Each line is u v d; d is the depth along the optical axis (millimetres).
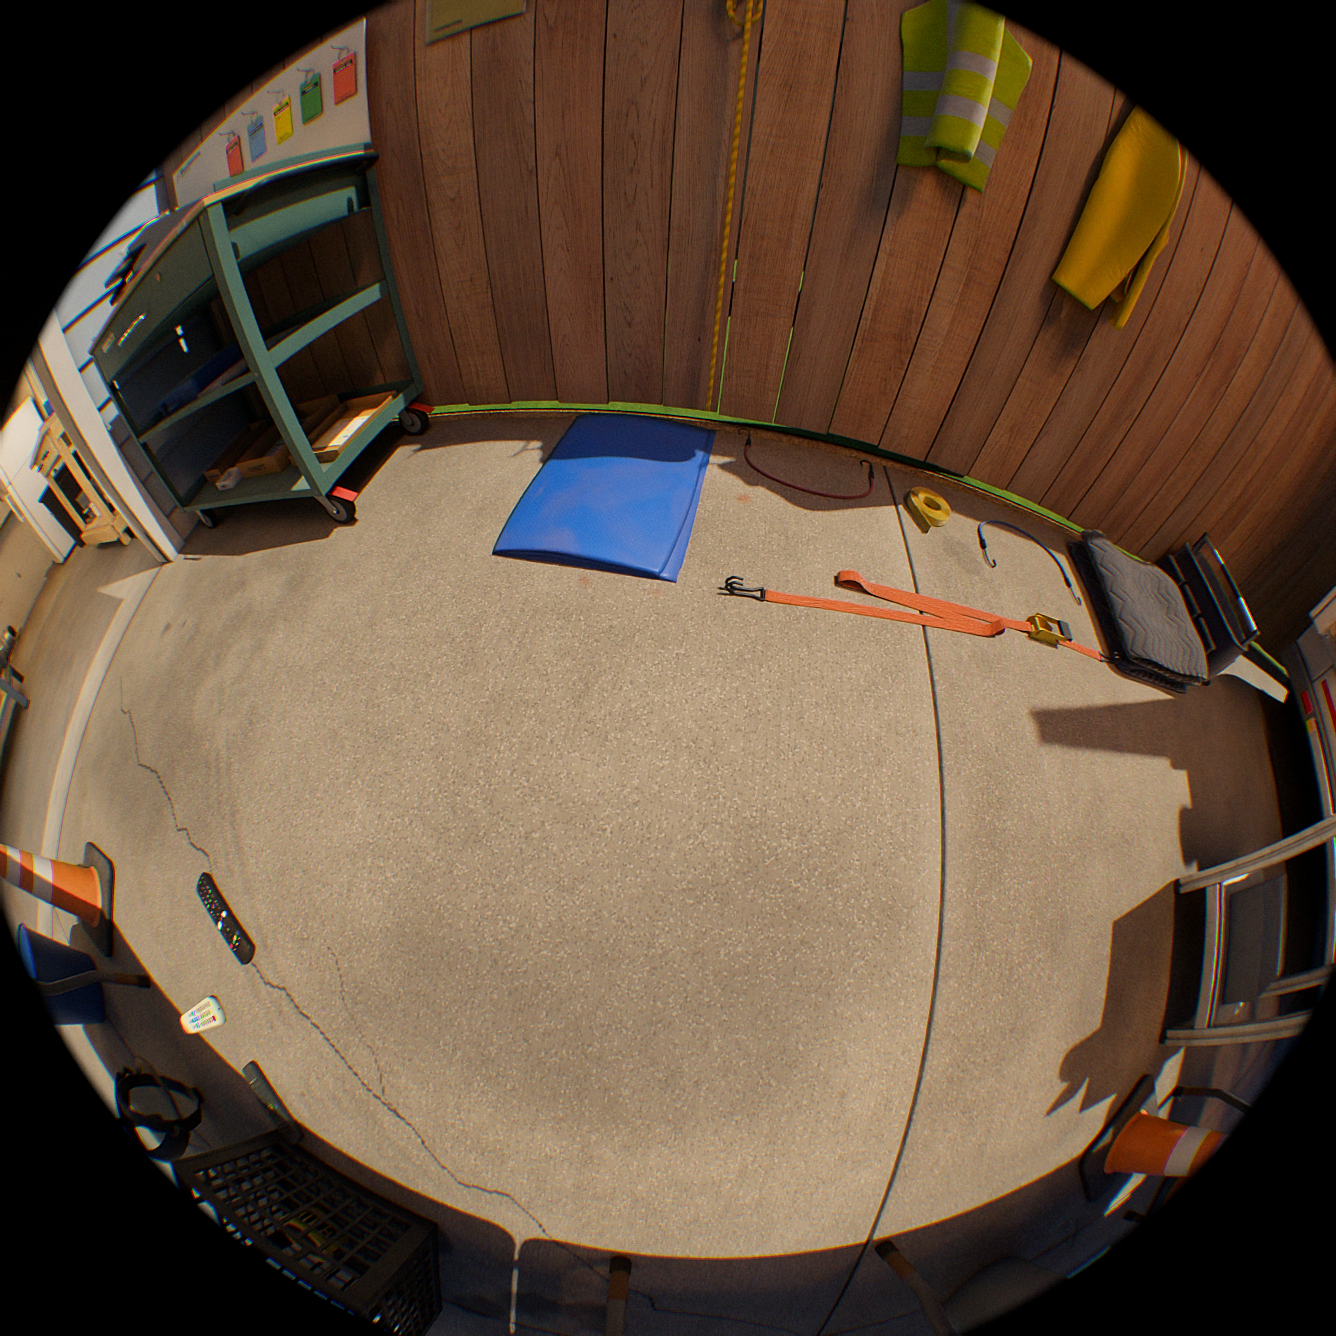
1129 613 723
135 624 659
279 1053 297
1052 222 328
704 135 400
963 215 419
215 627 675
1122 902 475
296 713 599
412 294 706
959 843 560
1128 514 850
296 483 734
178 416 432
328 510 790
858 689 684
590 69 251
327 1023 357
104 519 731
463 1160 284
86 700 493
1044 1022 389
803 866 547
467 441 988
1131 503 814
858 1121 349
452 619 711
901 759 627
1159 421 560
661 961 479
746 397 955
